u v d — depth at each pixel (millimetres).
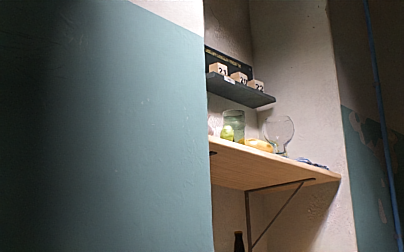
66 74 1169
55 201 1079
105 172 1190
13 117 1050
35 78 1108
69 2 1221
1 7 1084
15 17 1104
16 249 994
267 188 2157
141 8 1398
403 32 2964
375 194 2224
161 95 1382
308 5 2347
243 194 2202
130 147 1262
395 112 2603
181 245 1317
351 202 2049
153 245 1249
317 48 2276
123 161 1237
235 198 2157
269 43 2440
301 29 2346
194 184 1402
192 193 1388
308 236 2133
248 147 1659
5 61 1064
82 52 1217
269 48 2435
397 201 2381
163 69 1410
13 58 1079
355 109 2262
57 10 1190
